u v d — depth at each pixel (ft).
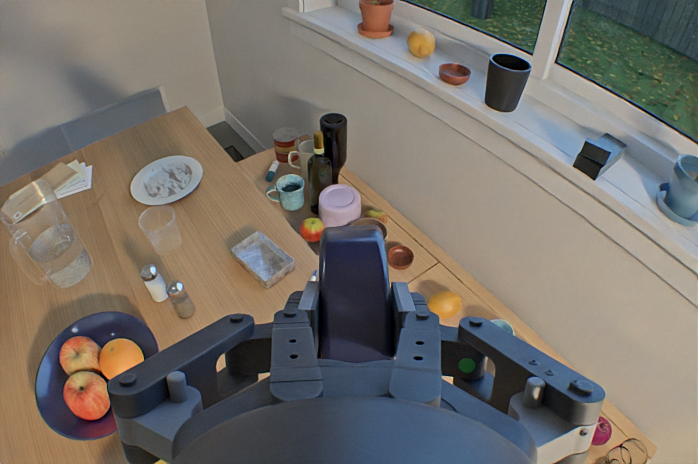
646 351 2.579
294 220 4.367
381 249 0.589
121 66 6.348
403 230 4.318
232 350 0.446
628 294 2.557
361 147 4.637
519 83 2.655
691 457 2.464
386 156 4.317
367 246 0.593
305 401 0.184
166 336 2.324
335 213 3.881
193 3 6.455
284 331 0.398
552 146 2.594
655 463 2.815
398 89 3.600
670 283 2.197
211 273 2.655
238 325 0.445
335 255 0.583
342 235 0.617
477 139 3.111
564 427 0.300
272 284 2.580
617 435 2.779
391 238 4.214
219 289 2.570
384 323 0.541
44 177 3.291
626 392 2.872
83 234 2.868
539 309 3.396
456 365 0.450
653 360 2.547
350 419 0.167
